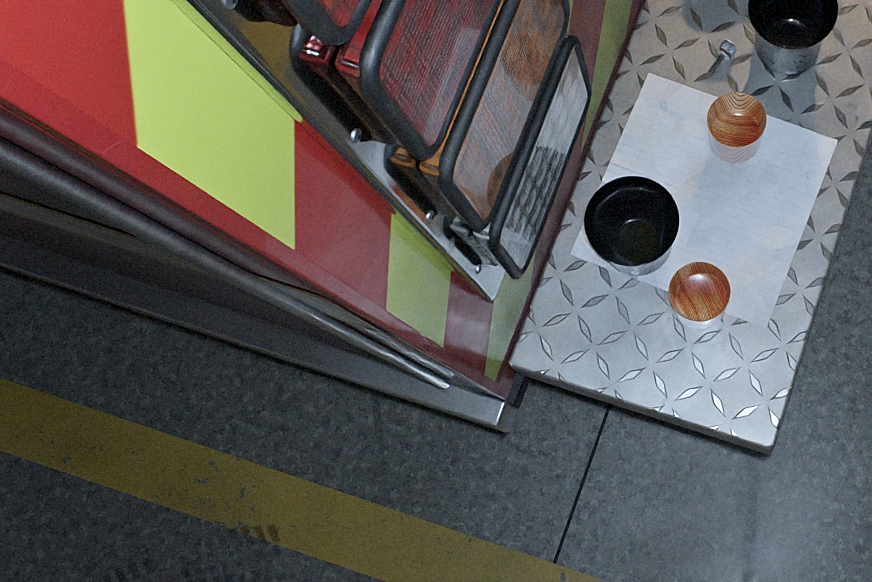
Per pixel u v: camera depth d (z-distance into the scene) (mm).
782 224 1074
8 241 1133
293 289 622
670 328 1050
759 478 1568
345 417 1584
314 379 1597
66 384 1593
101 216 472
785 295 1058
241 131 449
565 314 1052
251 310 985
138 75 373
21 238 1048
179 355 1604
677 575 1535
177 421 1581
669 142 1094
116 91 365
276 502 1554
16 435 1574
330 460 1569
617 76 1112
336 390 1593
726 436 1029
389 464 1569
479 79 616
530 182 786
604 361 1042
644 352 1044
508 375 1066
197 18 381
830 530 1551
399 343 786
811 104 1106
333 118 494
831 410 1592
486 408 1095
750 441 1025
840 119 1102
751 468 1571
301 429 1580
